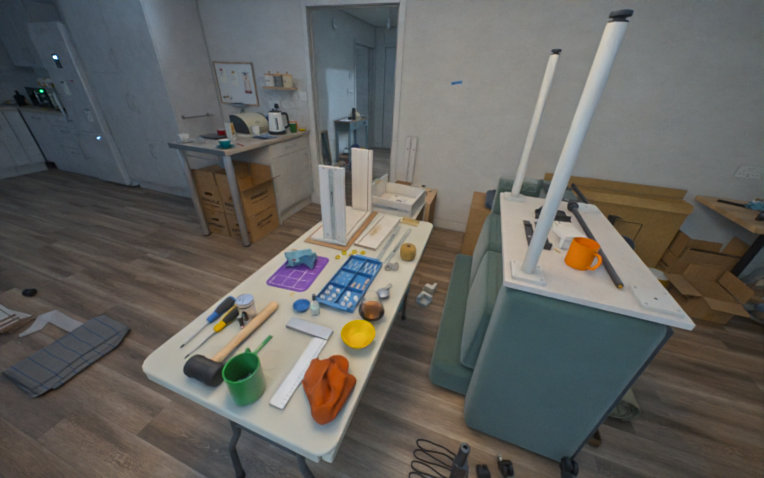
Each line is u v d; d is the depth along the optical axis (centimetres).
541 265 99.0
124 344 163.9
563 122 230.5
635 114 212.7
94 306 189.0
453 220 303.2
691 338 185.0
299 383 71.9
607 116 219.0
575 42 206.3
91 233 271.9
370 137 658.0
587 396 97.8
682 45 188.7
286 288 103.5
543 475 116.5
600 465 120.4
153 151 331.7
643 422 136.8
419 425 131.6
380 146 665.8
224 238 273.5
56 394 137.5
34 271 218.6
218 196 256.3
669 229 223.7
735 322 199.7
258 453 119.4
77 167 414.6
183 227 289.5
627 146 223.1
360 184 155.1
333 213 124.7
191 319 182.5
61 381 141.2
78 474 110.9
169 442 121.6
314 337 84.5
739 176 207.6
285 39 278.2
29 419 127.3
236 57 305.2
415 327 184.0
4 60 403.7
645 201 220.0
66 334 162.8
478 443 126.0
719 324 197.3
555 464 120.1
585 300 84.0
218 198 257.5
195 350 79.2
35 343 162.2
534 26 210.1
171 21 274.1
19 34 361.1
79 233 271.0
